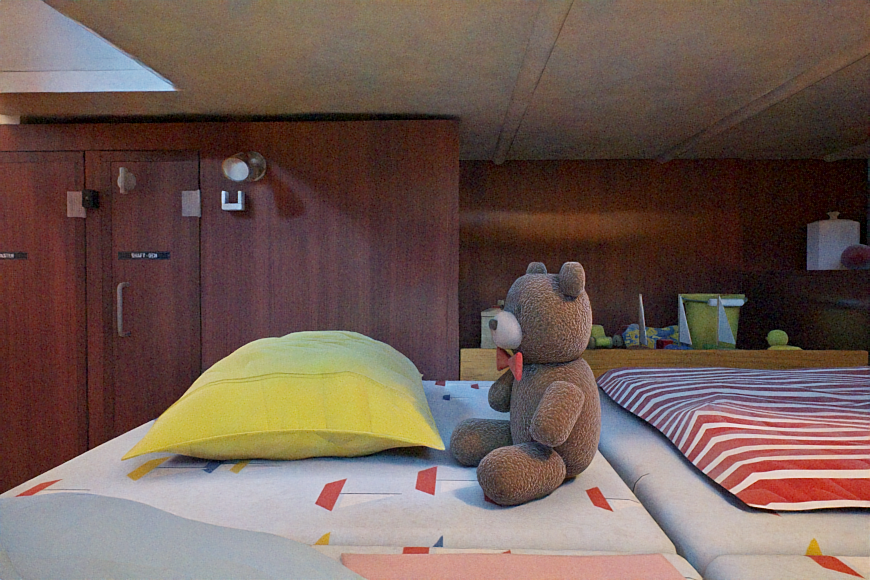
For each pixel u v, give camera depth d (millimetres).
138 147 1370
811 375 1122
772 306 1713
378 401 748
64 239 1380
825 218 1884
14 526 239
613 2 805
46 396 1390
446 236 1346
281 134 1356
